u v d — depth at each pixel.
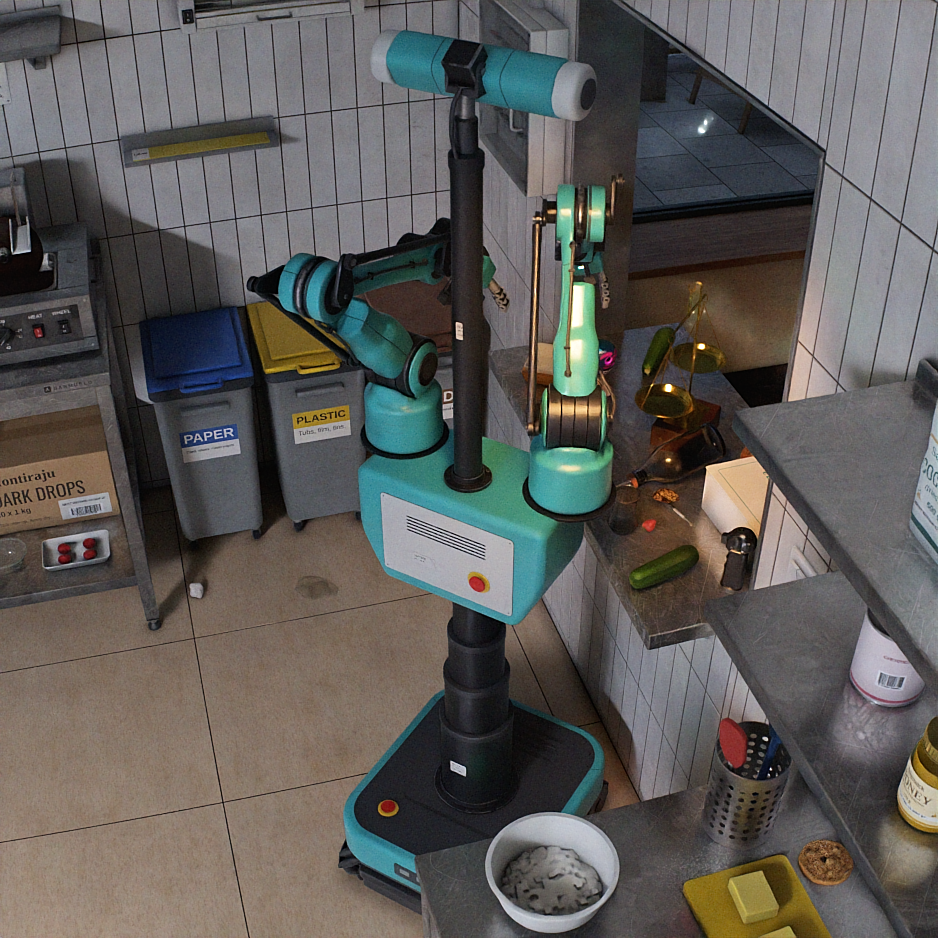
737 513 2.383
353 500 3.905
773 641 1.655
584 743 2.948
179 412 3.526
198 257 3.708
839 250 1.755
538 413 2.119
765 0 1.812
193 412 3.510
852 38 1.607
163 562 3.847
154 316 3.781
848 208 1.709
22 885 2.871
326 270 1.939
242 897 2.868
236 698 3.391
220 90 3.424
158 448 4.063
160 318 3.752
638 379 2.925
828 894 1.843
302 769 3.191
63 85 3.281
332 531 3.967
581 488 2.165
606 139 2.768
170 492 4.132
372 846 2.723
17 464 3.493
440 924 1.818
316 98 3.519
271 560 3.855
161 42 3.294
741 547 2.267
